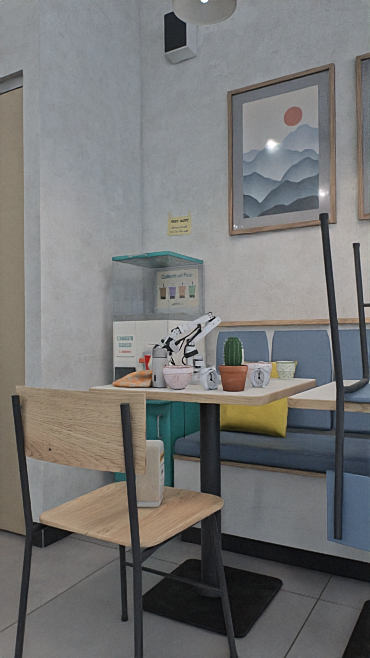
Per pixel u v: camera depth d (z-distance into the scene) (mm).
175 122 2757
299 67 2413
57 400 1148
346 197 2303
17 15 2259
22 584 1237
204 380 1512
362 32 2269
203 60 2671
